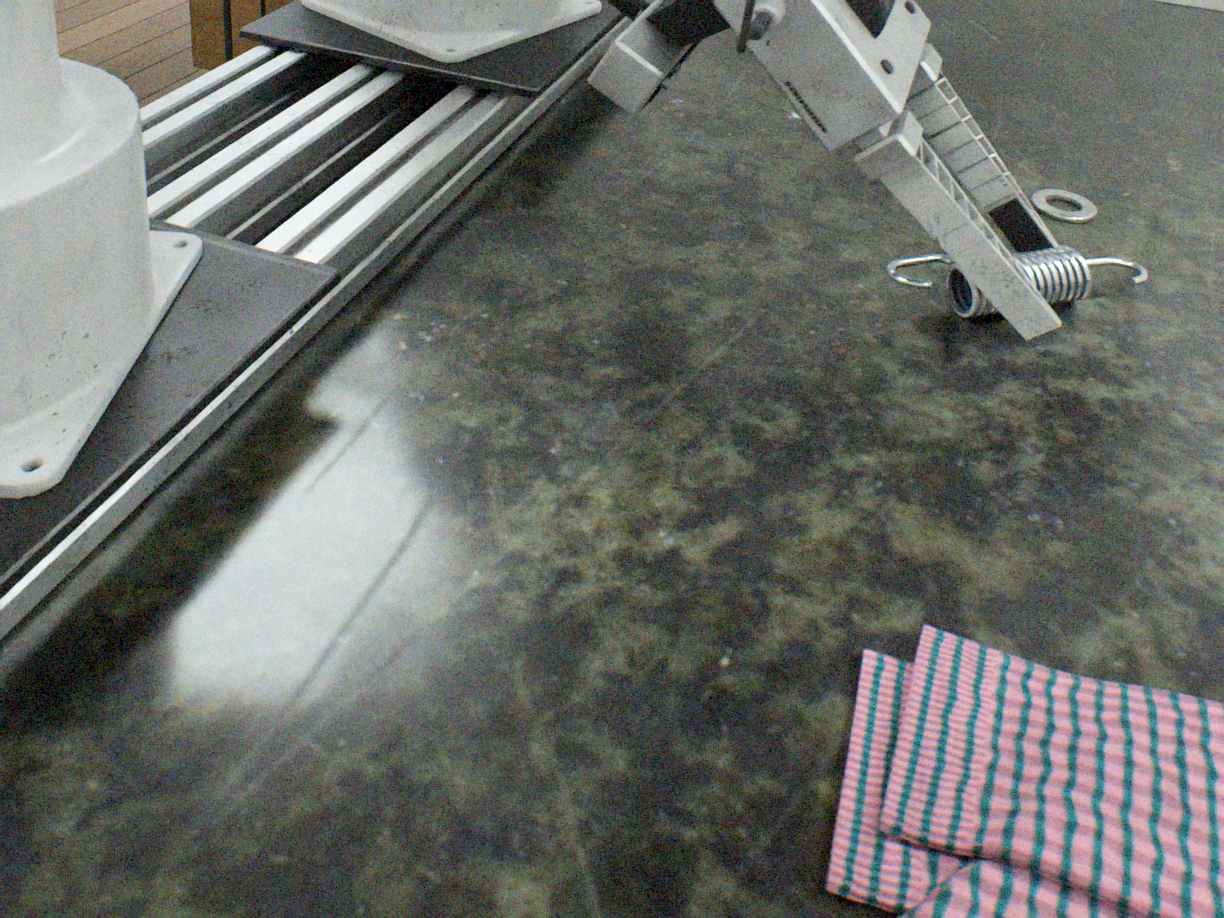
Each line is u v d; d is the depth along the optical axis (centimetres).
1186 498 38.5
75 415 33.4
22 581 31.3
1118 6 88.0
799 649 32.1
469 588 33.4
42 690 29.6
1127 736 28.4
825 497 37.6
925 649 31.5
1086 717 29.2
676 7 49.0
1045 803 26.8
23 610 31.4
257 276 41.4
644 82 47.0
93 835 26.3
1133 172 61.3
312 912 25.0
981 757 28.3
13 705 29.2
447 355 43.5
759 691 30.7
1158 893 24.9
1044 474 39.2
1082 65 75.8
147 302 37.4
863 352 45.1
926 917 24.8
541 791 27.9
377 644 31.5
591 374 42.9
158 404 34.7
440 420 40.1
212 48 267.0
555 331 45.3
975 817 26.7
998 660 31.4
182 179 48.9
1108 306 49.1
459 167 55.1
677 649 31.8
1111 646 32.7
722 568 34.6
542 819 27.2
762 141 62.4
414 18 63.0
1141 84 73.2
